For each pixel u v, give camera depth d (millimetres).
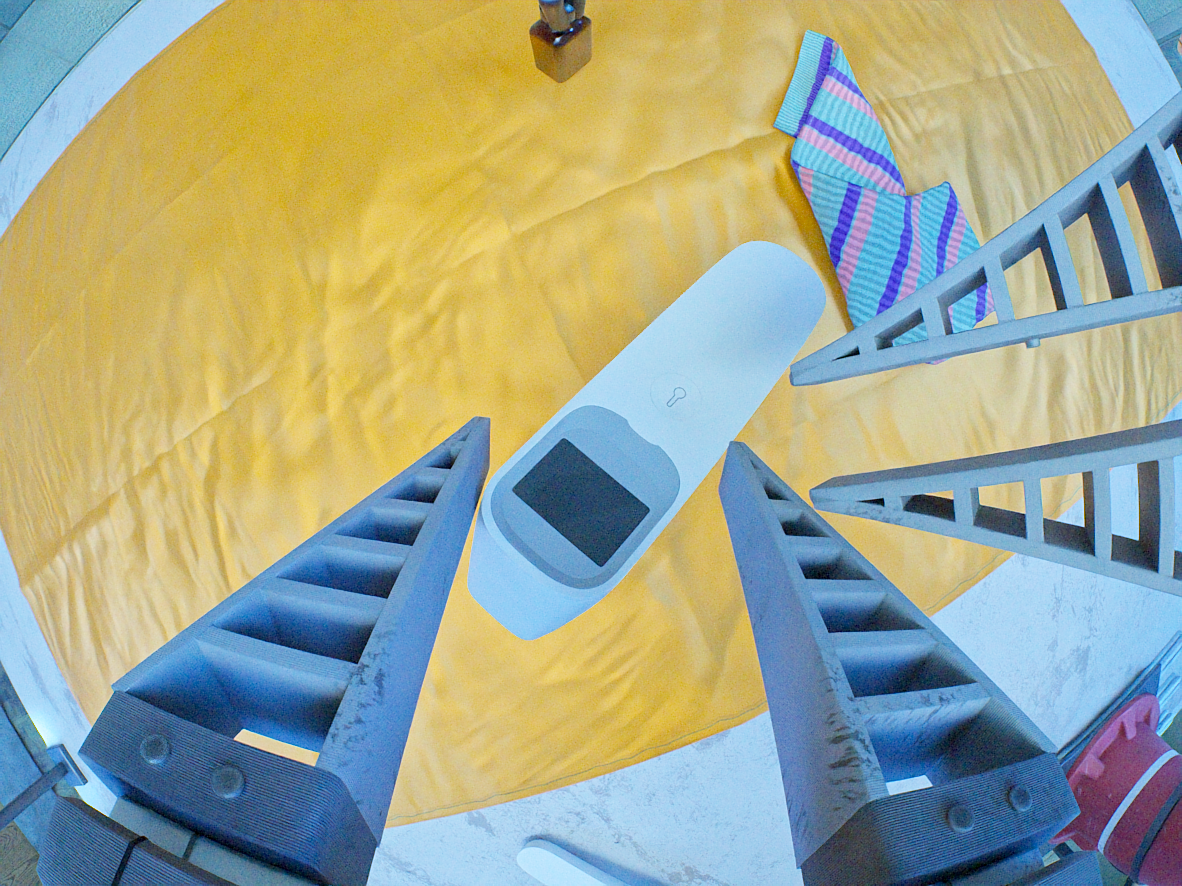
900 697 65
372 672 64
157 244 324
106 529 348
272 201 321
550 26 250
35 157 312
